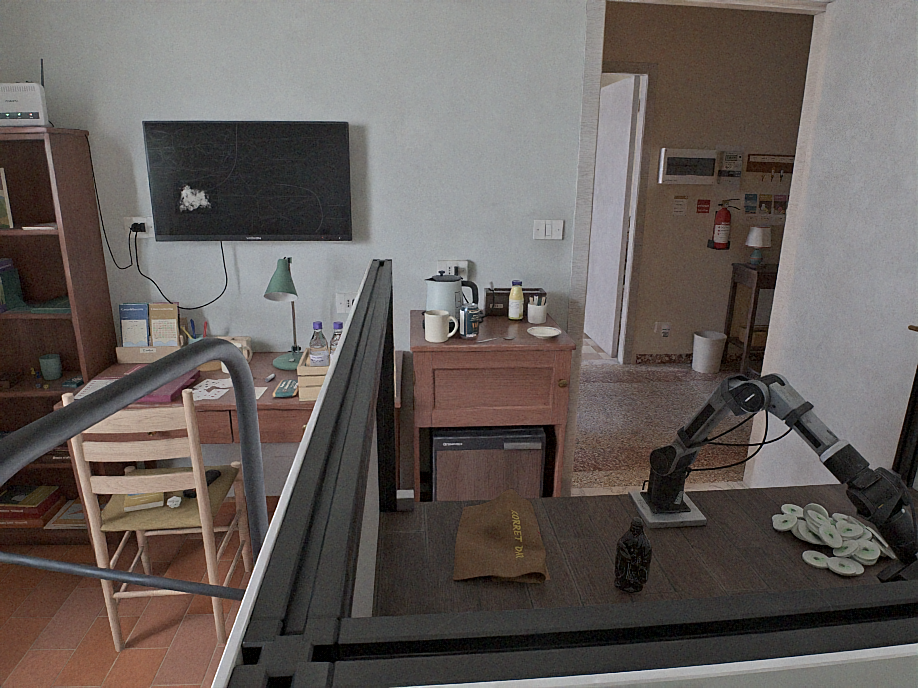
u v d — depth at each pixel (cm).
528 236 238.2
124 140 215.0
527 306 231.9
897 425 192.0
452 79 218.9
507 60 218.6
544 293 230.7
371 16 210.5
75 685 170.9
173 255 228.4
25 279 224.0
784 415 108.8
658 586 114.0
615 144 461.7
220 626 187.3
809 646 24.8
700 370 451.0
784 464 253.8
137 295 231.5
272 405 189.8
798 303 243.7
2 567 220.4
